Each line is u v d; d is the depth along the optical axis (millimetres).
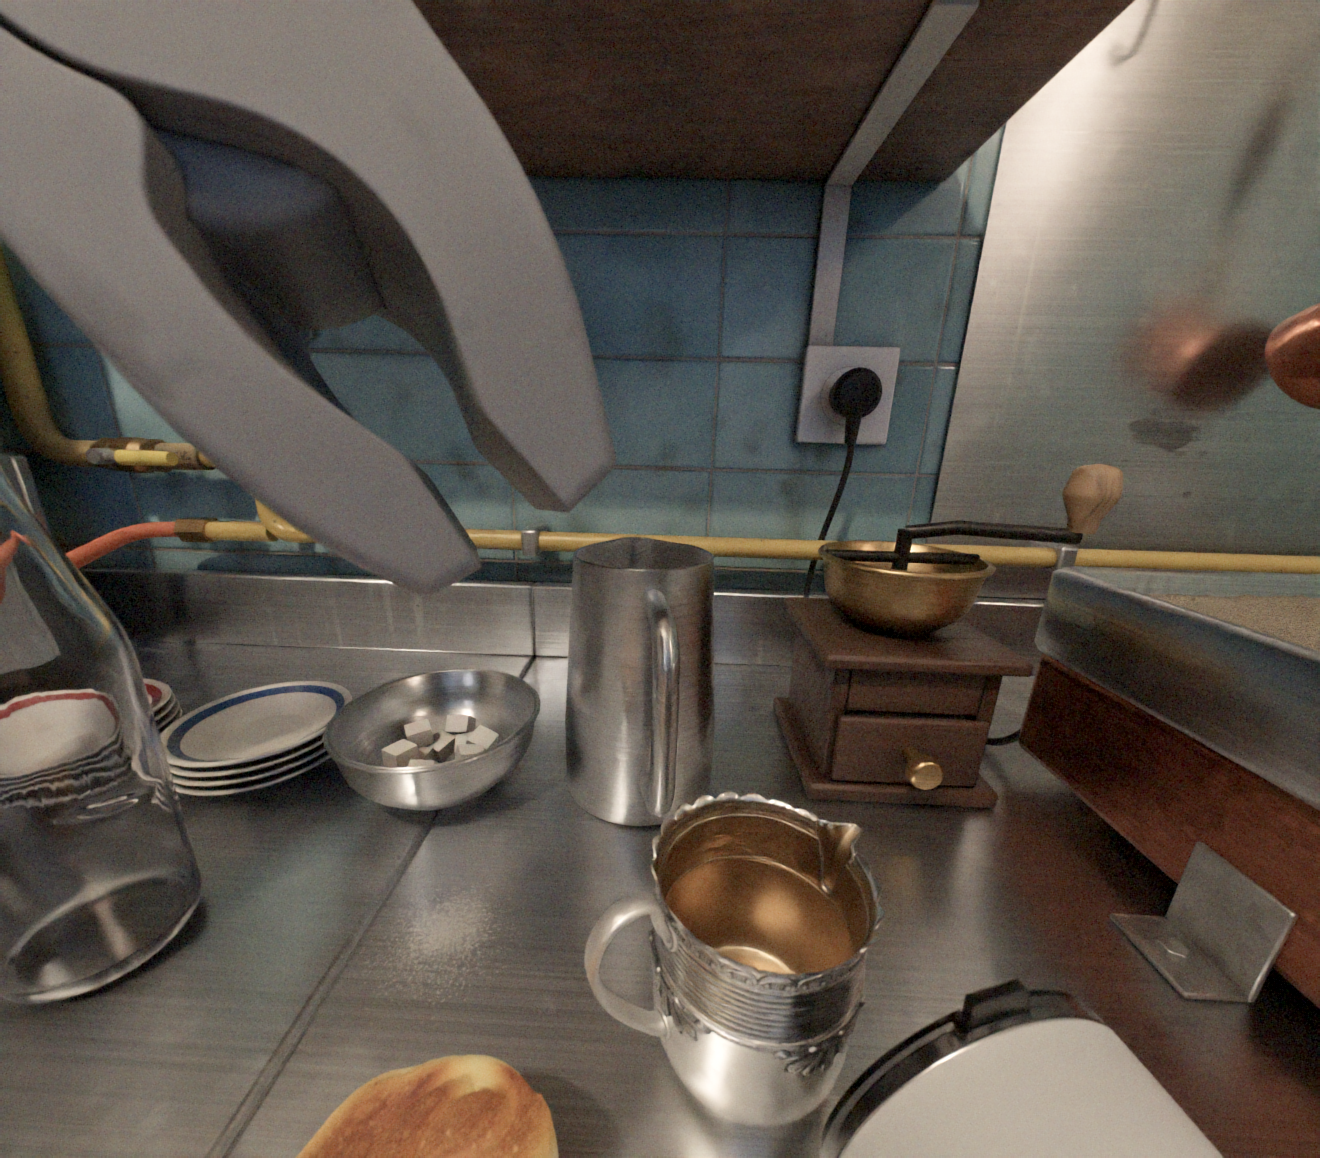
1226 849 232
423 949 233
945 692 321
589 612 285
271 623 546
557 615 531
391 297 129
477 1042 198
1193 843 246
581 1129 174
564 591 523
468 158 84
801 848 214
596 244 448
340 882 266
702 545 479
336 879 268
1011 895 270
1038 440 478
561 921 248
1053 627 330
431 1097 146
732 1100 166
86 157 69
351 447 89
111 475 525
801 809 213
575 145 384
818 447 491
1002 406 470
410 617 538
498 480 512
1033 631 516
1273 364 413
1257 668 216
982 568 333
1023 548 474
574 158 401
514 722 372
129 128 70
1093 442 476
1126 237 428
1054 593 330
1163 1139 108
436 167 83
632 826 310
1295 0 381
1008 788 355
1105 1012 214
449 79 81
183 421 79
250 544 542
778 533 517
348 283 117
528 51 291
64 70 67
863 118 339
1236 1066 197
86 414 508
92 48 67
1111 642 287
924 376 469
